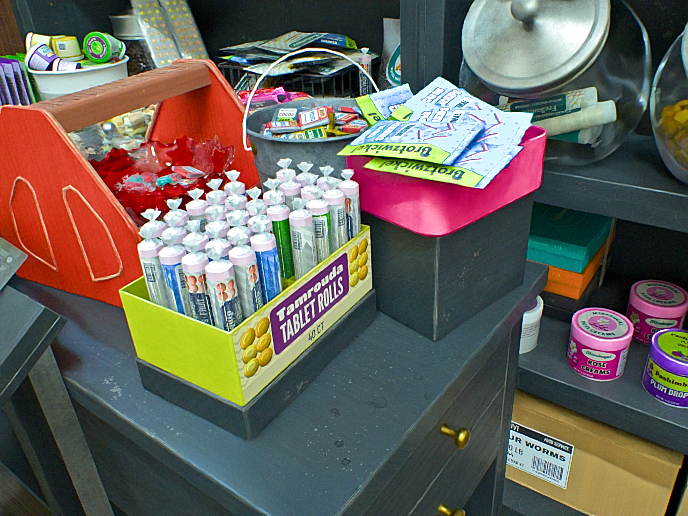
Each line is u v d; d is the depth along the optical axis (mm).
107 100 619
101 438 652
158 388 502
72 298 665
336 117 657
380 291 594
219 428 473
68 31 1214
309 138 608
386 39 921
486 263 570
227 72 1327
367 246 553
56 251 647
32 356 507
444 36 644
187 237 442
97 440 664
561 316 855
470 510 869
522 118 508
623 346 718
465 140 476
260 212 463
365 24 1055
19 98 974
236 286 413
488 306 602
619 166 638
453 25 654
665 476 779
